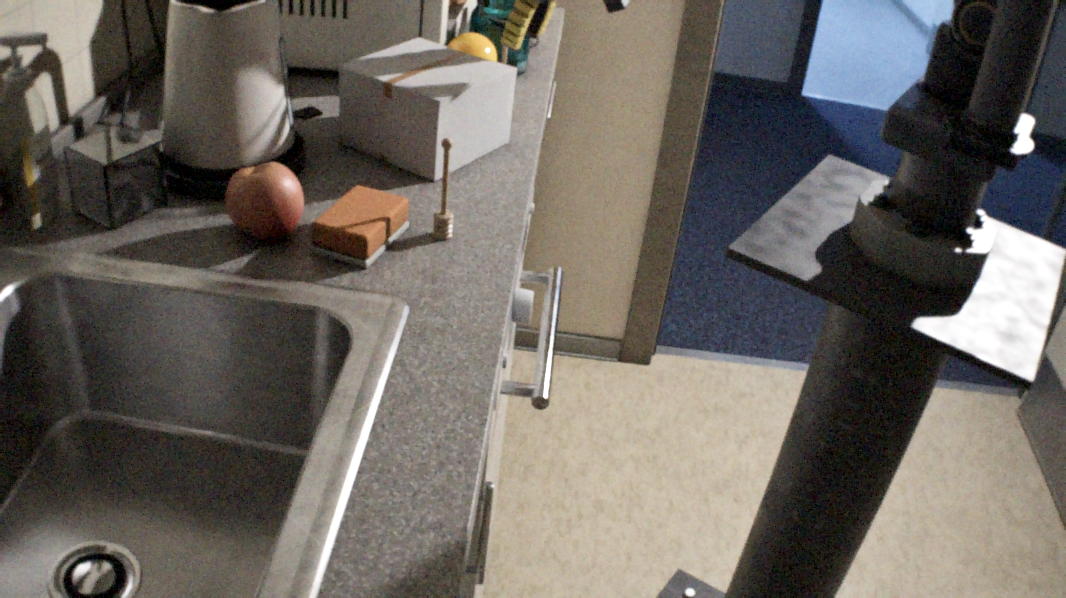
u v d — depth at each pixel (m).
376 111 1.065
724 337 2.442
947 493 1.999
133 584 0.745
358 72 1.057
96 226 0.912
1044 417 2.113
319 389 0.874
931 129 0.807
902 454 1.081
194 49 0.909
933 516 1.933
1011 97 0.745
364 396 0.735
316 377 0.868
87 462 0.859
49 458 0.855
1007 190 3.534
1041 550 1.855
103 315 0.855
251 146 0.974
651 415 2.148
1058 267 0.993
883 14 5.776
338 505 0.635
